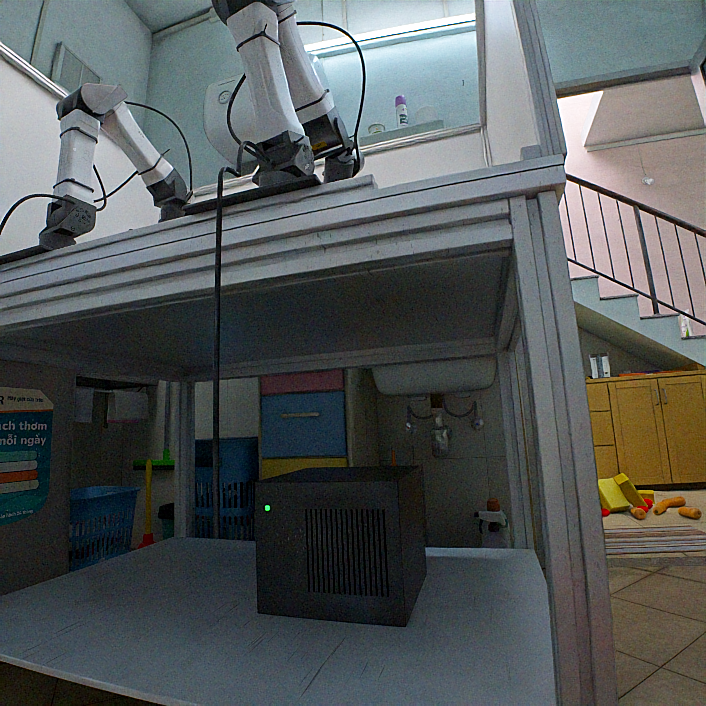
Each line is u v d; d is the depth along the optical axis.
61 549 1.193
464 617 0.726
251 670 0.587
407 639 0.661
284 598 0.772
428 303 0.842
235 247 0.540
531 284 0.425
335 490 0.777
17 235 1.002
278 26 0.662
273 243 0.523
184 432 1.464
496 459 1.692
